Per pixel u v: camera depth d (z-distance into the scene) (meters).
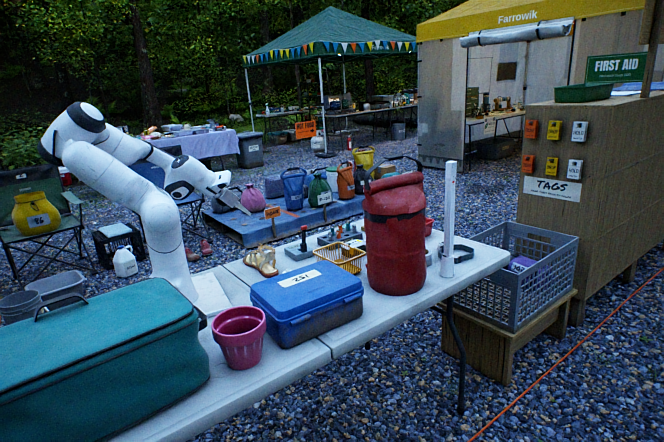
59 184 3.697
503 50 7.314
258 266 1.635
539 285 1.906
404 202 1.294
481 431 1.701
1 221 3.455
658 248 3.224
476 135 7.399
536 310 1.939
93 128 1.191
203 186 1.506
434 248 1.722
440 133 6.078
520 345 2.005
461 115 5.715
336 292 1.183
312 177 5.070
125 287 1.083
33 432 0.775
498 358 1.933
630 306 2.485
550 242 2.292
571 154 2.090
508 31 4.893
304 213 4.236
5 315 2.507
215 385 1.024
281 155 8.587
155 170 4.167
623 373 1.967
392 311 1.287
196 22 15.448
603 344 2.184
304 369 1.087
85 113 1.168
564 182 2.151
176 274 1.347
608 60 4.184
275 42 9.310
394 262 1.324
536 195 2.290
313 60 10.901
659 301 2.524
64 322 0.935
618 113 1.942
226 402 0.967
